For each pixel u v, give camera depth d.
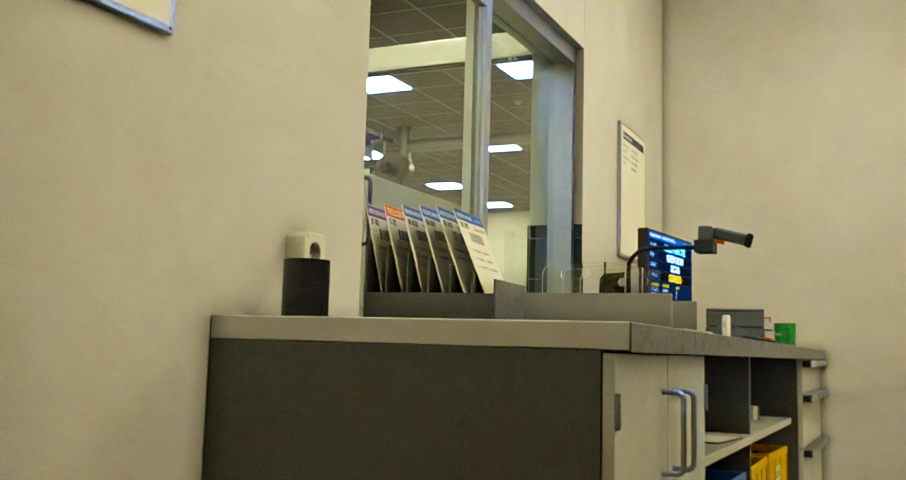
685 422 1.577
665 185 4.770
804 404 3.700
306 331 1.574
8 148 1.297
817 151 4.487
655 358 1.567
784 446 3.569
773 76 4.613
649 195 4.525
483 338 1.440
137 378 1.501
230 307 1.711
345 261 2.065
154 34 1.556
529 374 1.403
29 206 1.325
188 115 1.625
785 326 3.869
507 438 1.405
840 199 4.419
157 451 1.536
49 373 1.348
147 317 1.524
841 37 4.503
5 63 1.296
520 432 1.398
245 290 1.751
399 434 1.480
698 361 1.883
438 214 1.727
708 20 4.780
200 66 1.656
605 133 3.888
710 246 3.258
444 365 1.462
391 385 1.496
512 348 1.419
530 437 1.390
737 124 4.658
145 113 1.533
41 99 1.349
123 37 1.494
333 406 1.535
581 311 1.814
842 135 4.449
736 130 4.656
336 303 2.028
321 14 2.007
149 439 1.520
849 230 4.386
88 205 1.421
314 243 1.891
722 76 4.717
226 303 1.701
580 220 3.583
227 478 1.604
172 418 1.569
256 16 1.804
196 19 1.650
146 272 1.525
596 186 3.754
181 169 1.605
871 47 4.442
